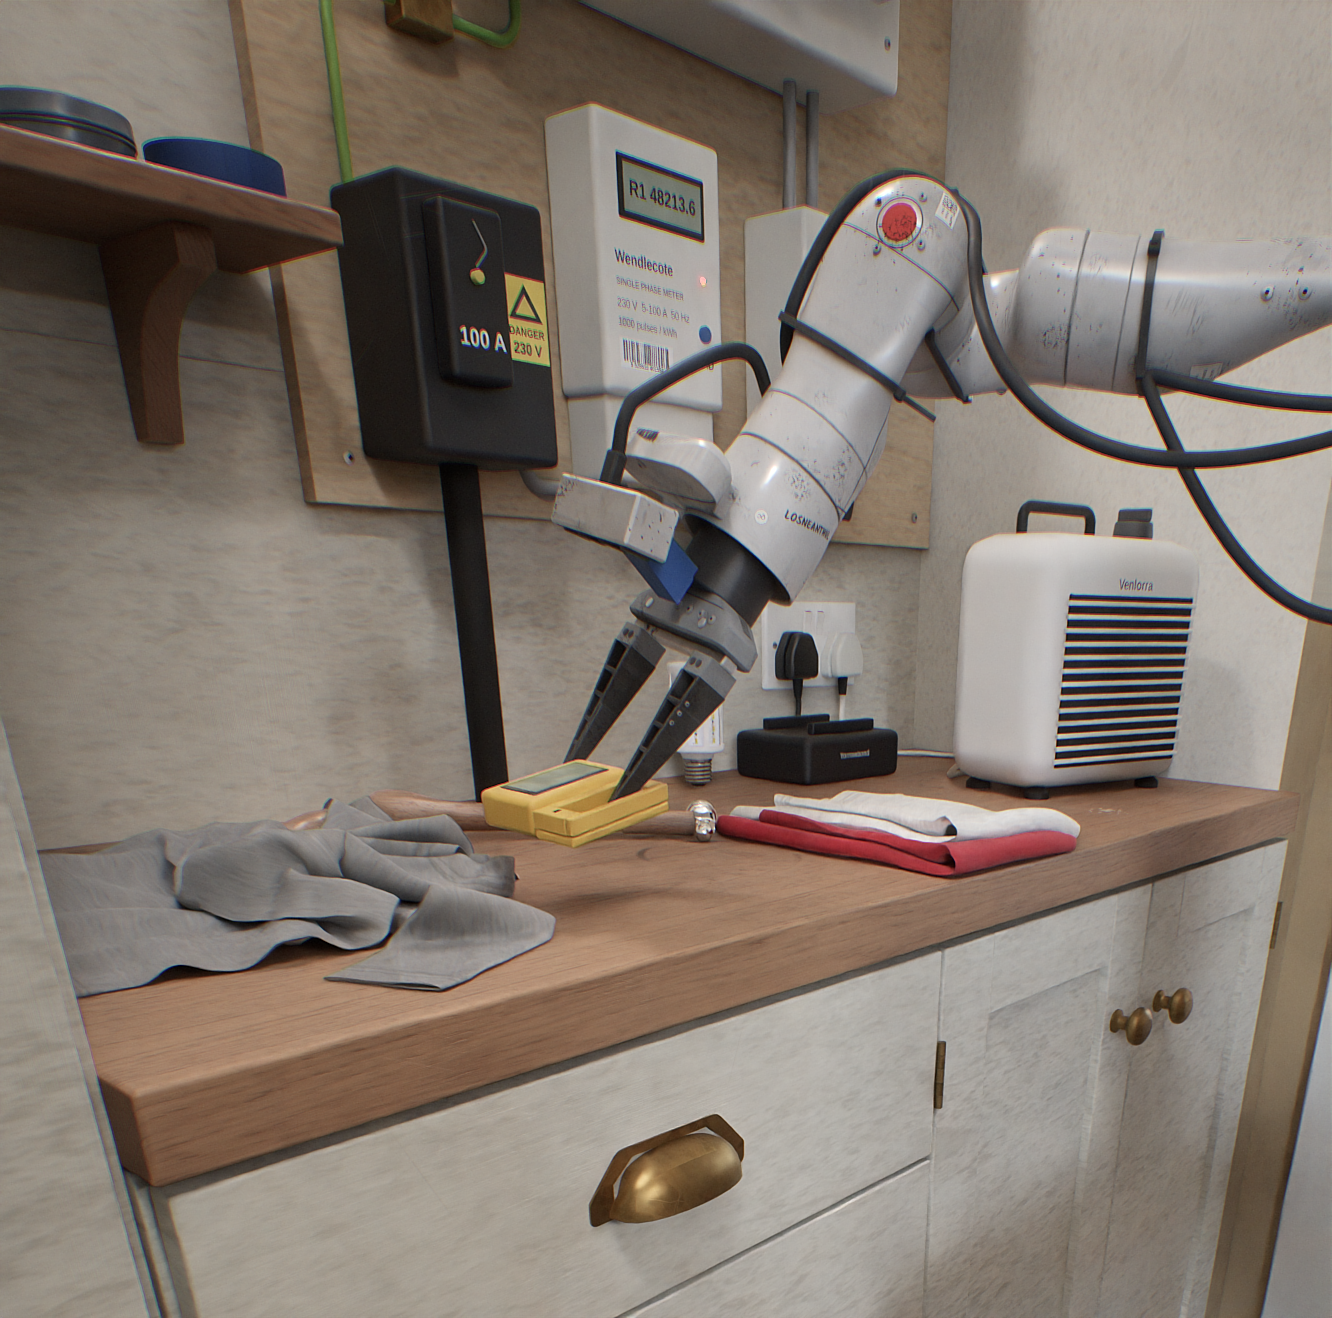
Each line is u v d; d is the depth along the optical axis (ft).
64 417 2.473
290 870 2.031
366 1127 1.714
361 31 2.628
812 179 3.518
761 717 4.217
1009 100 3.887
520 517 3.245
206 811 2.905
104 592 2.615
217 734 2.874
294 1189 1.627
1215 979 3.997
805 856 2.808
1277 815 3.889
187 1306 1.592
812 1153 2.506
